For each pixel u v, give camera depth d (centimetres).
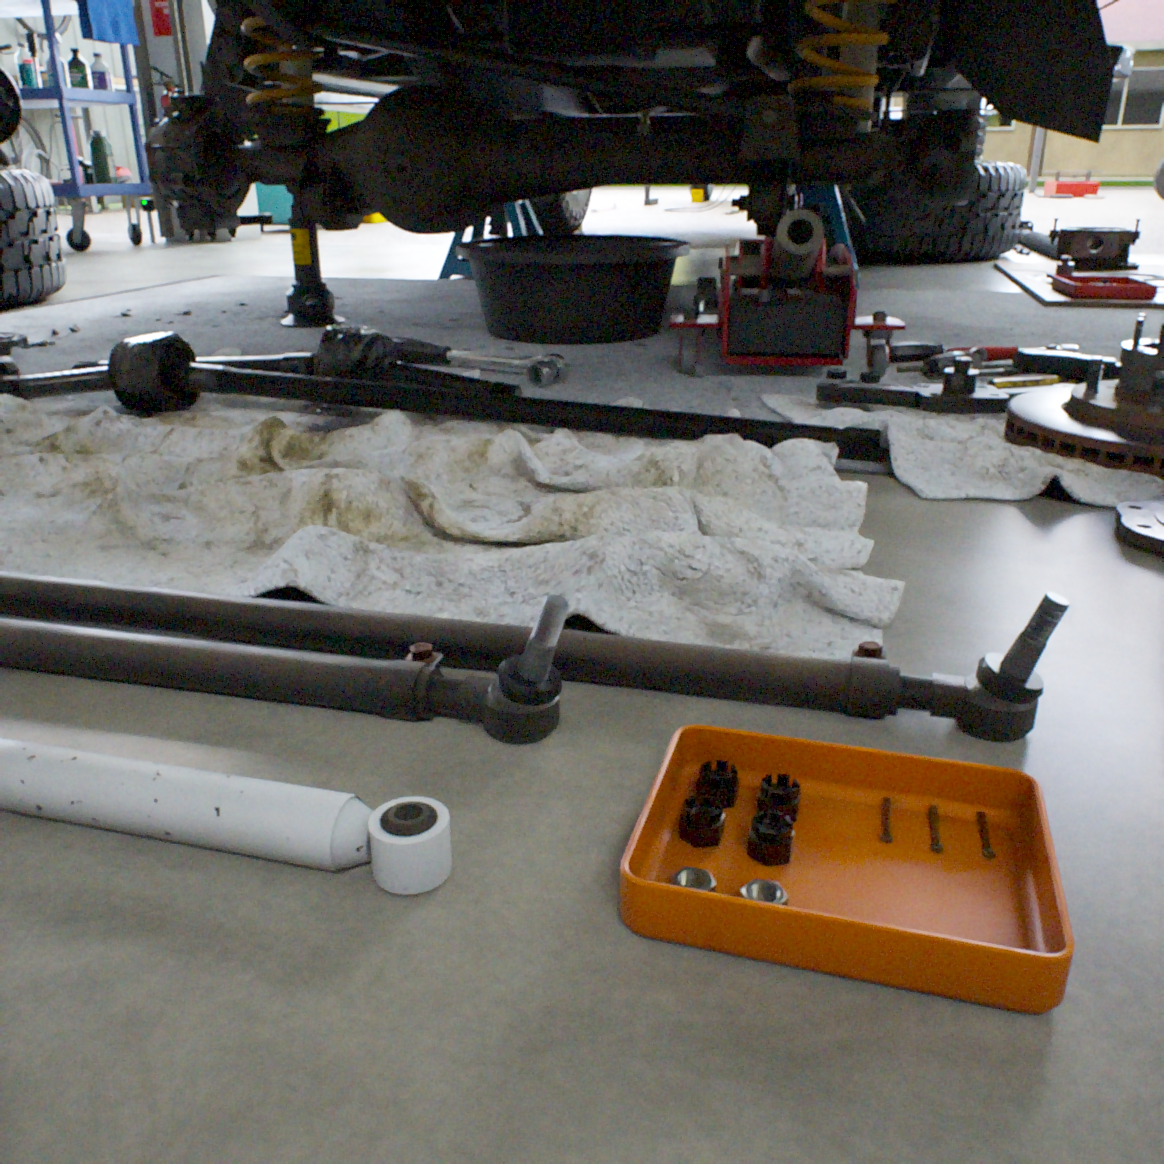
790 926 39.3
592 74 162.7
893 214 313.6
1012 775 48.1
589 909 43.7
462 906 43.9
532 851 47.4
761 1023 37.8
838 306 144.4
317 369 129.7
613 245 202.2
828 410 123.5
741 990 39.4
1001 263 305.9
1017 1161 32.6
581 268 169.7
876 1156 32.7
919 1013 38.2
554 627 54.1
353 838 44.6
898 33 166.0
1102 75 196.9
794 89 162.5
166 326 201.1
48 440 107.9
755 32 203.5
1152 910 43.4
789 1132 33.6
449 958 41.0
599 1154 32.9
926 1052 36.6
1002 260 329.0
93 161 394.7
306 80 189.9
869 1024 37.8
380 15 211.5
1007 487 97.1
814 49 205.7
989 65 200.9
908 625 70.3
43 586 70.4
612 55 192.0
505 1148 33.1
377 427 113.0
